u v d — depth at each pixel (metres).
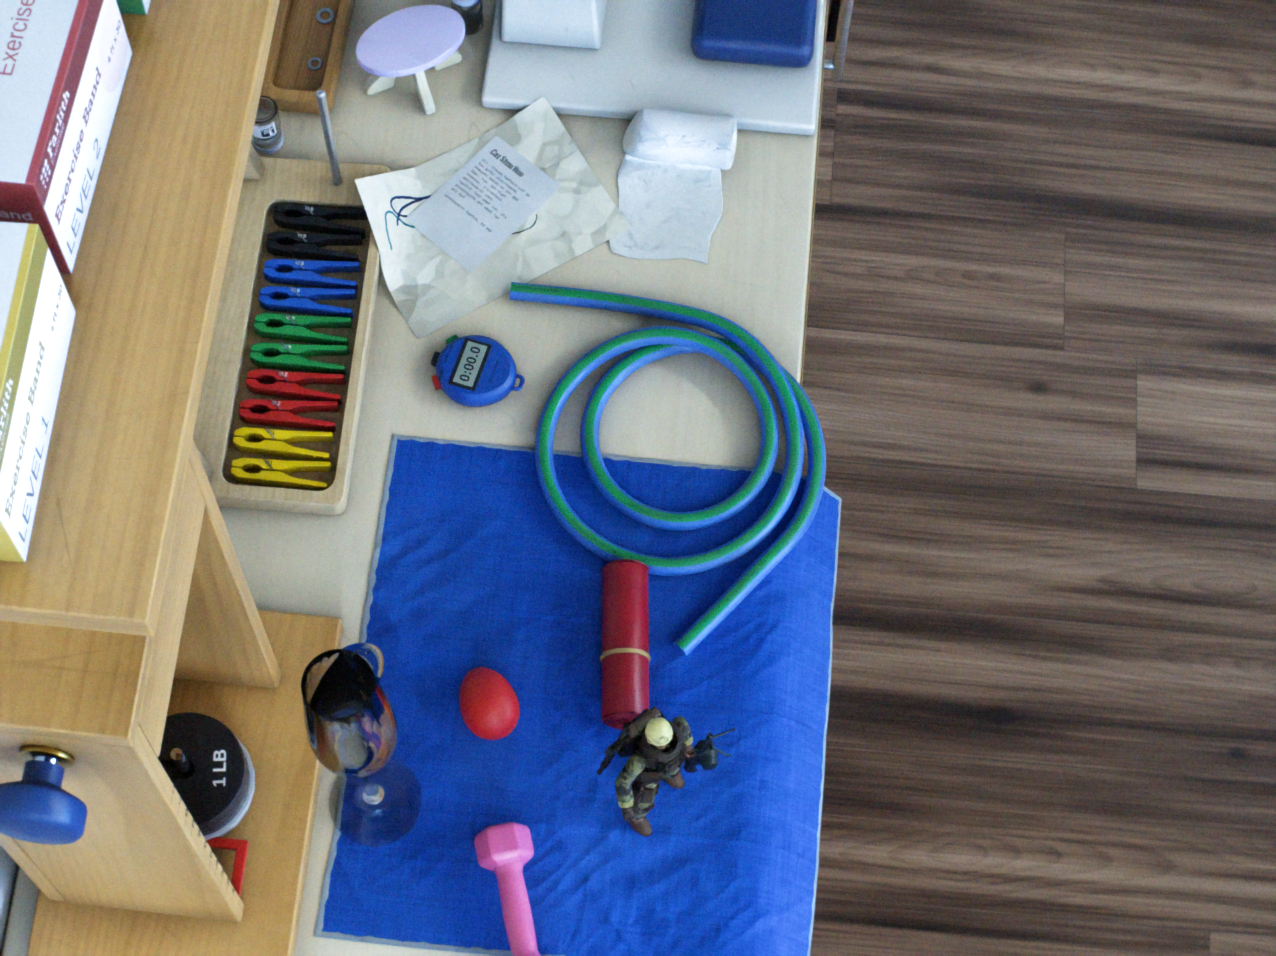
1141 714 2.680
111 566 1.204
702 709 1.800
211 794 1.702
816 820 1.803
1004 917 2.578
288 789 1.753
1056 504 2.794
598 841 1.755
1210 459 2.819
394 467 1.888
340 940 1.723
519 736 1.791
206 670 1.763
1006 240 2.951
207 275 1.278
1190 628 2.725
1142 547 2.770
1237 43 3.083
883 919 2.577
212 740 1.720
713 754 1.717
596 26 2.013
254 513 1.872
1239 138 3.018
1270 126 3.027
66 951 1.698
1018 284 2.923
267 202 1.969
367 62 1.992
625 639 1.784
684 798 1.770
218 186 1.303
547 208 1.993
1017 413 2.846
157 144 1.315
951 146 3.011
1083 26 3.093
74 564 1.205
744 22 2.016
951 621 2.730
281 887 1.720
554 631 1.828
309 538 1.863
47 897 1.707
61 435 1.236
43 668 1.331
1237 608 2.736
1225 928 2.570
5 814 1.315
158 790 1.403
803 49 2.008
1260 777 2.646
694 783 1.775
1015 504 2.794
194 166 1.308
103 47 1.282
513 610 1.835
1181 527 2.781
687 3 2.066
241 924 1.708
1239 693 2.690
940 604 2.739
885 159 3.002
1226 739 2.666
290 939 1.704
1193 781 2.645
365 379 1.923
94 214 1.295
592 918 1.730
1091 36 3.086
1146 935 2.568
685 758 1.687
